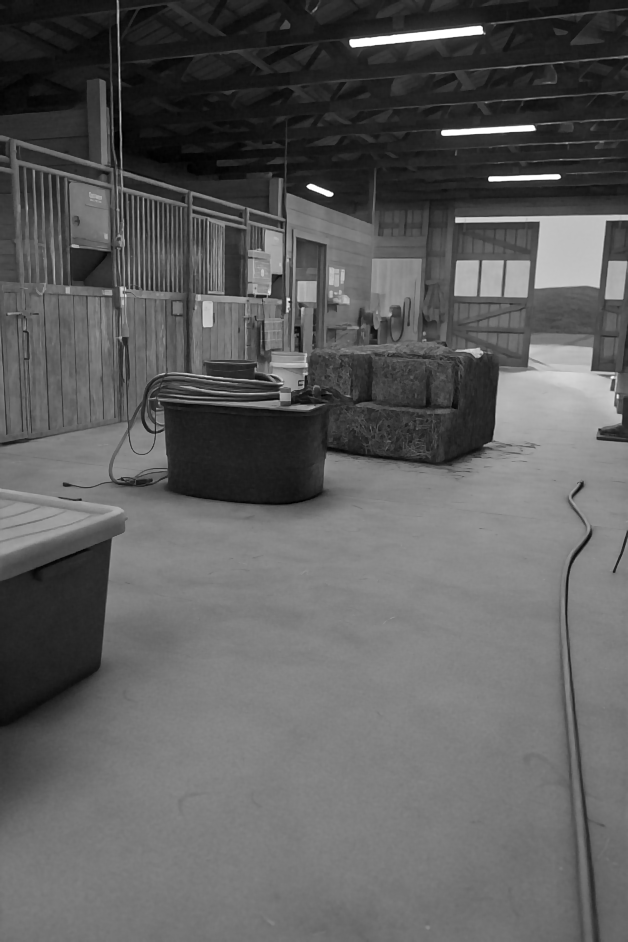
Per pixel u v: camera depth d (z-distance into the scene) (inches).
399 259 673.83
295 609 111.84
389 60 490.59
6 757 73.26
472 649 100.21
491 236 653.83
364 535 150.22
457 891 57.95
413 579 126.06
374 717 82.57
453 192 642.10
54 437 249.92
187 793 68.66
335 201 690.27
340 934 53.60
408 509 171.35
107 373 276.85
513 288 654.61
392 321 674.22
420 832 64.43
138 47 308.43
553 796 69.85
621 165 506.41
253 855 61.11
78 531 81.68
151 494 177.85
